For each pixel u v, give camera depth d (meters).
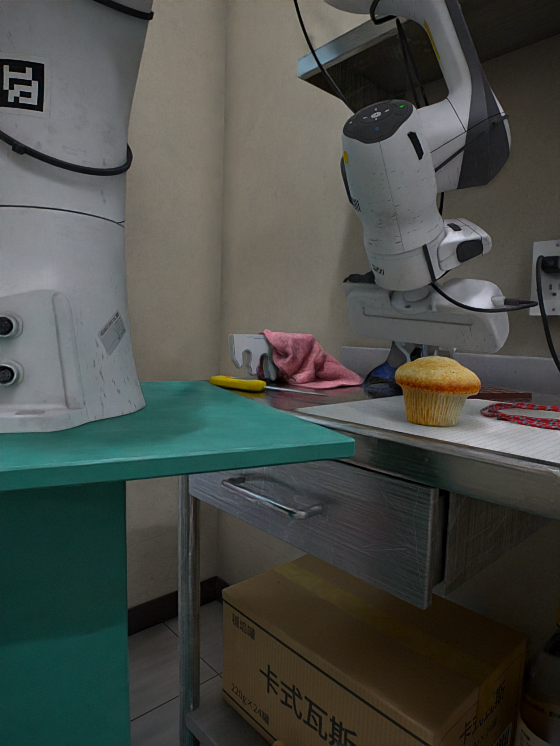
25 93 0.298
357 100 0.924
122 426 0.309
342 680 0.639
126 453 0.244
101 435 0.282
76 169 0.310
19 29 0.286
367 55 0.855
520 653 0.713
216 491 0.685
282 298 1.290
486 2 0.699
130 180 1.275
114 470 0.233
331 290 1.160
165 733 1.034
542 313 0.699
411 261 0.506
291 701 0.717
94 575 0.348
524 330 0.833
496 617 0.885
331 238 1.154
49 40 0.291
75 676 0.348
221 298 1.496
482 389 0.754
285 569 0.921
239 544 1.475
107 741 0.362
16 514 0.323
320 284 1.186
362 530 0.492
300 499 0.558
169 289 1.380
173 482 1.438
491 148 0.495
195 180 1.408
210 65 1.408
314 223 1.193
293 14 1.219
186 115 1.370
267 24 1.294
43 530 0.331
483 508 0.509
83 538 0.343
